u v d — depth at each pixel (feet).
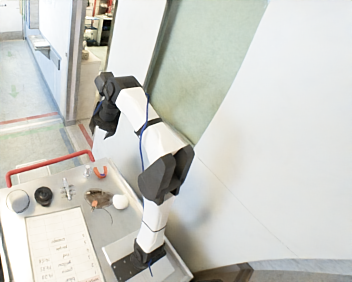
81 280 1.362
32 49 14.260
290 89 0.885
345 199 0.759
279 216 0.988
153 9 1.981
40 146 6.668
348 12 0.678
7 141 6.637
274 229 1.019
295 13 0.805
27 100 9.046
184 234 1.918
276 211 1.001
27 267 1.406
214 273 1.714
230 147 1.366
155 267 1.466
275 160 1.000
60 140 7.053
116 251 1.617
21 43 16.783
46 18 8.193
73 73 6.377
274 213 1.012
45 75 10.310
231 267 1.522
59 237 1.721
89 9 21.836
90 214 2.005
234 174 1.328
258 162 1.121
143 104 1.288
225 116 1.395
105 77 1.701
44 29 8.914
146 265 1.341
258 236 1.113
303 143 0.852
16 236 1.659
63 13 5.778
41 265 1.439
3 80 10.480
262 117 1.081
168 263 1.495
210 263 1.534
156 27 2.001
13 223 1.777
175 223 2.074
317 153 0.807
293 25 0.821
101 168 2.605
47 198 2.010
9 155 6.110
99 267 1.487
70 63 6.085
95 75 7.113
